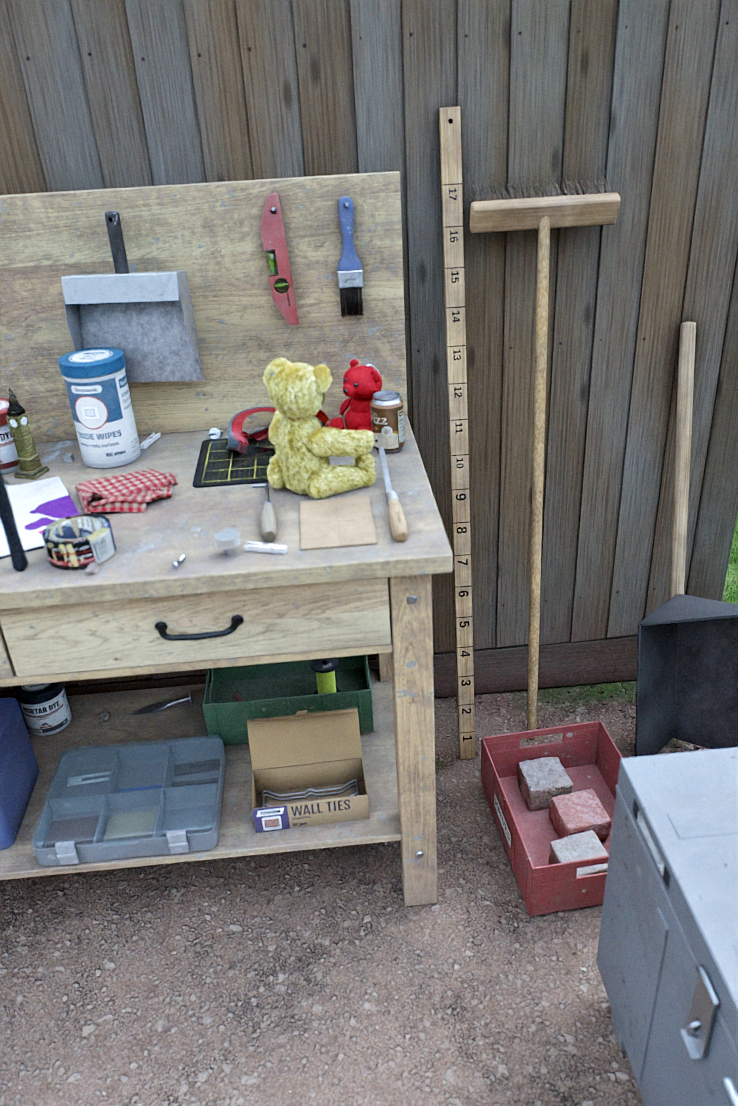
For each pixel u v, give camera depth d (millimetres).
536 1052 1584
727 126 1794
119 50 1641
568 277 1916
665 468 2165
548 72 1719
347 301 1792
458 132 1732
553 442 2105
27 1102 1549
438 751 2280
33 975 1767
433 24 1662
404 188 1802
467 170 1791
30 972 1773
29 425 1715
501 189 1819
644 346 2008
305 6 1629
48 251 1719
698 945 1138
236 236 1734
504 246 1876
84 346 1791
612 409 2079
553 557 2266
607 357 2013
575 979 1704
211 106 1697
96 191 1673
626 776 1378
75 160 1724
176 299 1679
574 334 1981
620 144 1791
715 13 1695
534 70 1714
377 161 1769
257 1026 1652
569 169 1807
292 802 1859
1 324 1779
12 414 1686
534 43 1691
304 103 1707
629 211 1860
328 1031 1636
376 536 1463
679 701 2233
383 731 2044
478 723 2366
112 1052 1620
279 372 1545
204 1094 1547
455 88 1720
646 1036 1376
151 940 1826
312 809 1778
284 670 2215
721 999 1078
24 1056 1622
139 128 1707
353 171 1778
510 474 2138
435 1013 1657
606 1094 1515
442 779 2191
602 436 2110
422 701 1594
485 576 2280
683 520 2098
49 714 2060
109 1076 1582
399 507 1481
